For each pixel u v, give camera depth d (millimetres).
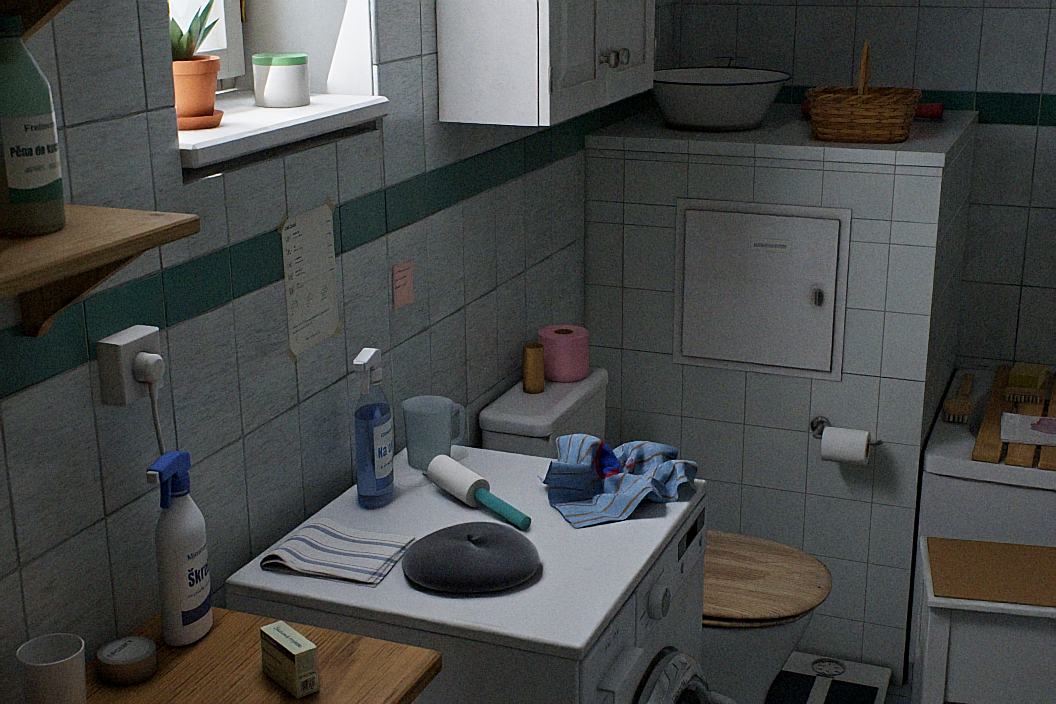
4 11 1489
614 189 3250
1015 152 3561
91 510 1749
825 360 3162
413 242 2489
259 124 2003
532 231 3006
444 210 2594
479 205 2737
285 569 1999
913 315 3073
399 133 2397
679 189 3191
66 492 1702
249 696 1687
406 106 2411
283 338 2121
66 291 1563
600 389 3021
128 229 1480
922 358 3092
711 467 3353
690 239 3201
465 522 2157
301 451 2208
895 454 3175
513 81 2454
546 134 3022
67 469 1700
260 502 2110
